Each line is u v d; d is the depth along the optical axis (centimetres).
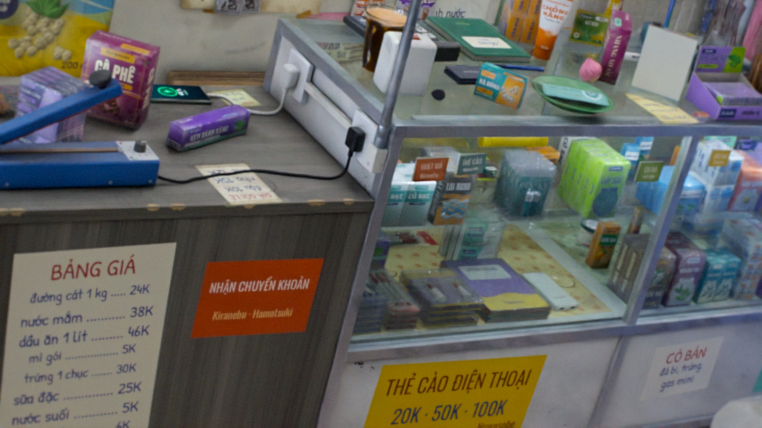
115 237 271.9
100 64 294.2
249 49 436.4
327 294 302.1
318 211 290.8
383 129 290.1
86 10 405.4
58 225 265.0
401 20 308.0
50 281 269.5
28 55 403.1
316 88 313.3
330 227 294.6
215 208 279.0
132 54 292.4
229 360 298.0
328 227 294.3
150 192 276.9
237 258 287.3
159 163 276.8
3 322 268.6
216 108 316.6
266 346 300.9
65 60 409.3
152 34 418.9
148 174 276.6
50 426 284.4
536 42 340.3
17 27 397.6
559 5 337.1
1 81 403.0
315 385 312.0
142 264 277.5
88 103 266.6
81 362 281.0
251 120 315.4
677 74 332.6
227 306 291.5
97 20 408.3
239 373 300.8
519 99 308.5
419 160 298.1
